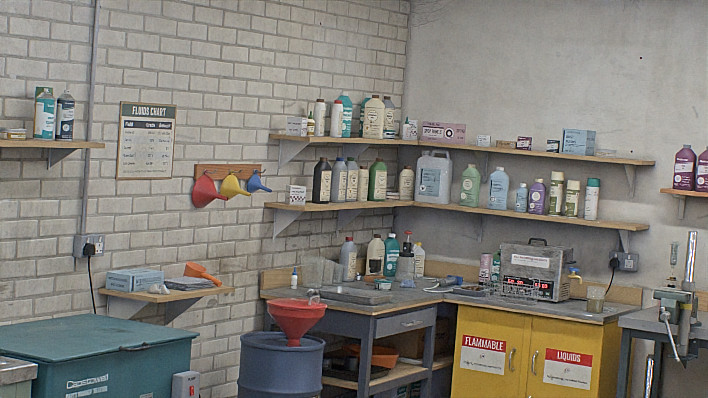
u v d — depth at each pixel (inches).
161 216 231.65
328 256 282.72
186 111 234.78
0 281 199.56
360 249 294.64
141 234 227.41
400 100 303.90
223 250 248.90
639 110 278.72
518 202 287.19
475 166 291.95
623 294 279.92
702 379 273.79
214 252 246.44
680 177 270.29
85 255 212.19
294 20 262.22
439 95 300.34
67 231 211.15
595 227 283.82
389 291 271.42
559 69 286.80
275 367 235.38
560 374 263.87
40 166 204.36
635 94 279.05
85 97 211.59
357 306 249.74
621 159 271.45
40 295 207.39
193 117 236.82
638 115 278.85
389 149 301.71
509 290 273.38
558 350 263.95
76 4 207.85
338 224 284.32
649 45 277.40
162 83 228.15
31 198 203.51
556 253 271.36
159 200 230.76
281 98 261.10
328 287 258.50
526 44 290.23
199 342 245.43
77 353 177.34
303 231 273.01
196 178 238.09
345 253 280.02
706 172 267.43
